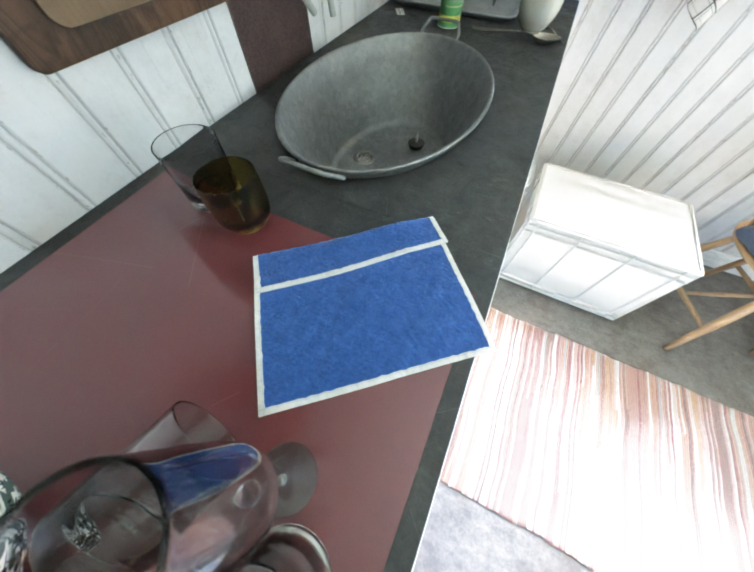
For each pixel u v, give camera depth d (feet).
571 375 3.855
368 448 0.878
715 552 2.921
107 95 1.308
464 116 2.364
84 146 1.304
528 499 3.137
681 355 4.036
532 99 2.031
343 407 0.940
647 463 3.327
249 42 1.831
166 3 1.328
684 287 4.640
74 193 1.334
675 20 3.034
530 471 3.274
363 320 1.098
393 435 0.898
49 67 1.083
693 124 3.603
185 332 1.073
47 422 0.908
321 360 1.012
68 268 1.221
